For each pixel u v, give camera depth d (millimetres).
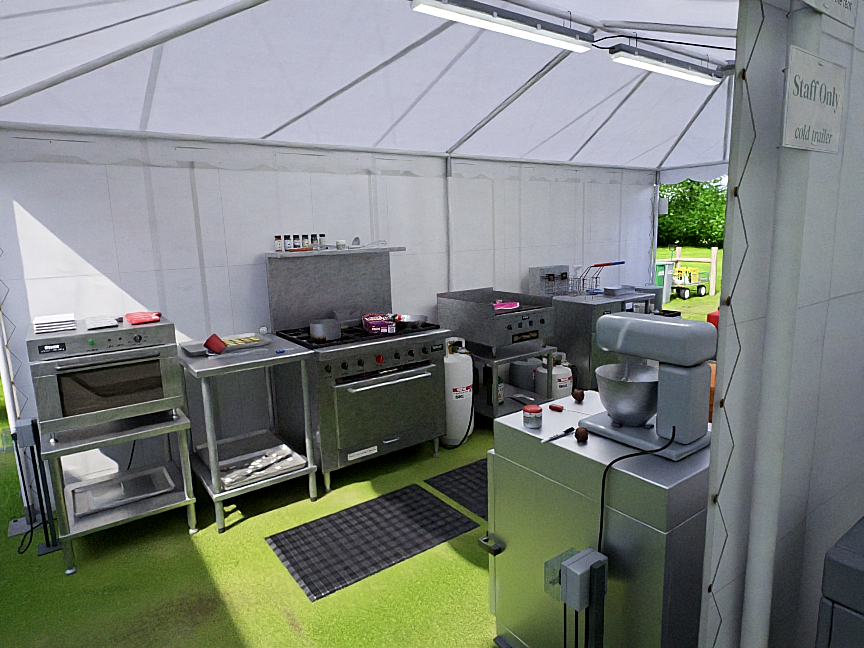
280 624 2151
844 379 1450
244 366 2750
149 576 2480
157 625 2166
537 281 4852
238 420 3625
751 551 1133
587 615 1415
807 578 1484
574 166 5286
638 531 1367
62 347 2431
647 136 5049
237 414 3616
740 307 1050
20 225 2821
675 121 4846
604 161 5470
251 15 2413
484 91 3542
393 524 2841
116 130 2974
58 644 2081
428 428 3536
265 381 3532
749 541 1139
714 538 1107
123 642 2081
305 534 2772
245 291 3550
